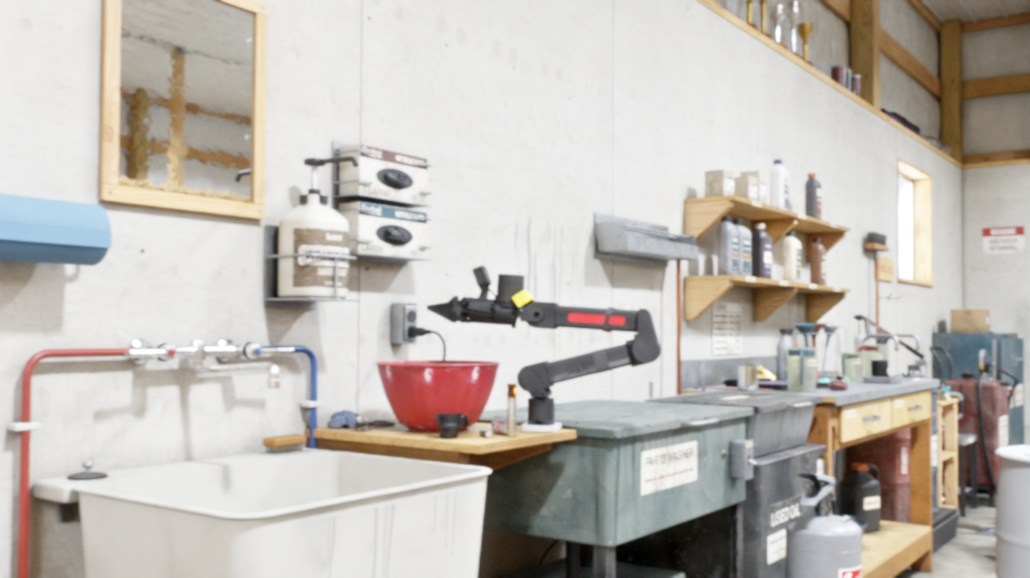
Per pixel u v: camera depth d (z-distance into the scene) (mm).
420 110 2563
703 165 3969
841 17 6047
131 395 1874
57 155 1760
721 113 4119
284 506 2016
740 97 4285
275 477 2003
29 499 1711
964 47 8154
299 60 2227
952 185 7686
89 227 1657
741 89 4295
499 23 2850
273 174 2162
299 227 2087
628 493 2259
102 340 1827
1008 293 7744
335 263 2106
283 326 2180
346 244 2148
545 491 2299
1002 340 6793
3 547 1674
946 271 7482
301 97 2231
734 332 4191
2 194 1573
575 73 3185
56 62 1761
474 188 2745
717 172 3778
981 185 7880
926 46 7767
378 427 2257
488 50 2806
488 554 2778
